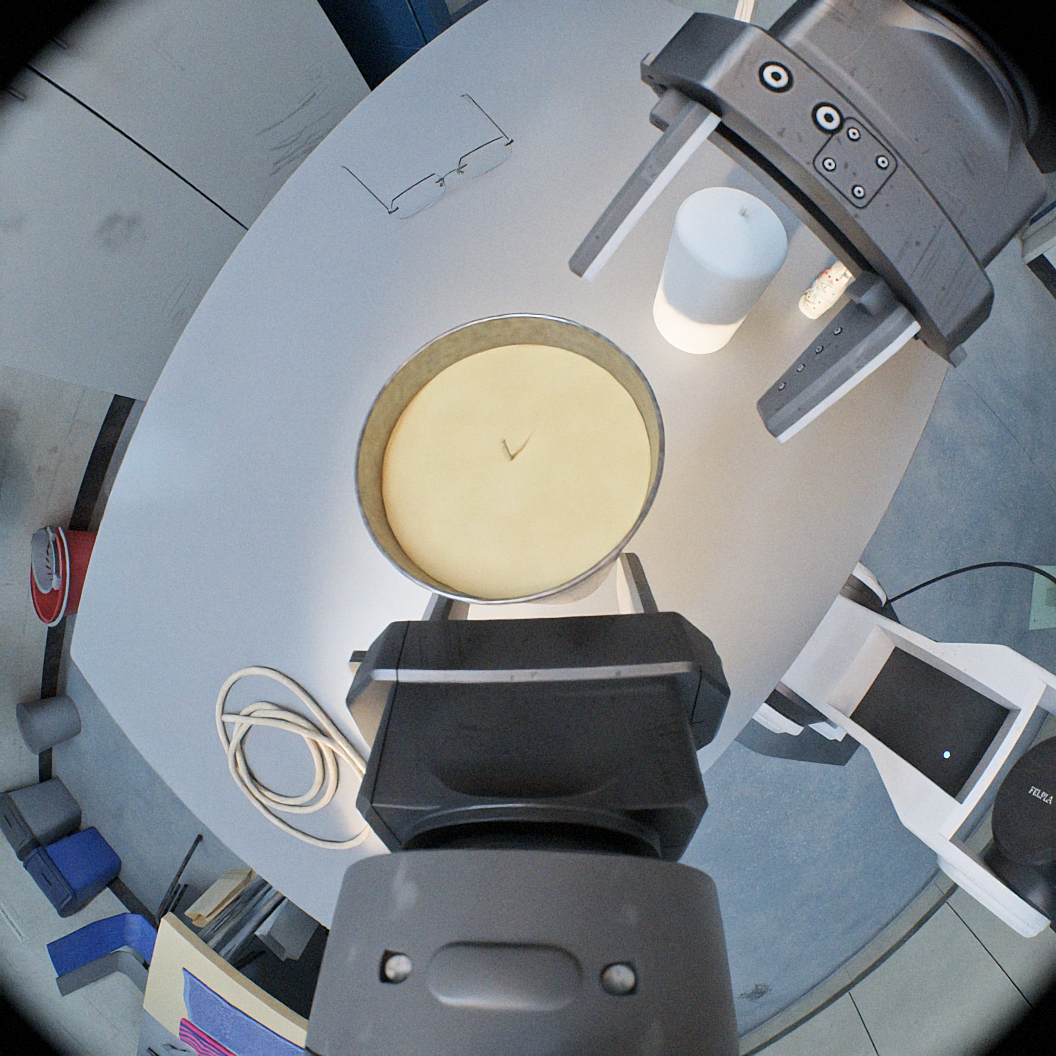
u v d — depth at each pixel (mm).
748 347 331
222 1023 441
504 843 80
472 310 363
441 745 106
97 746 1375
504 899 58
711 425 338
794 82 57
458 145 360
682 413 341
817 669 366
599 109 338
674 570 346
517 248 356
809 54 52
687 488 343
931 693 293
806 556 330
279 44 455
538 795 88
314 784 392
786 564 333
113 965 886
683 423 342
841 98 56
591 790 89
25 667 1196
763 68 57
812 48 50
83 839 1322
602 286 347
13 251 333
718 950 59
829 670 354
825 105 58
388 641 136
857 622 351
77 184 364
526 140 350
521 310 357
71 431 1062
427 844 91
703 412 339
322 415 385
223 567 407
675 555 346
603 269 346
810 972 970
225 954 804
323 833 402
